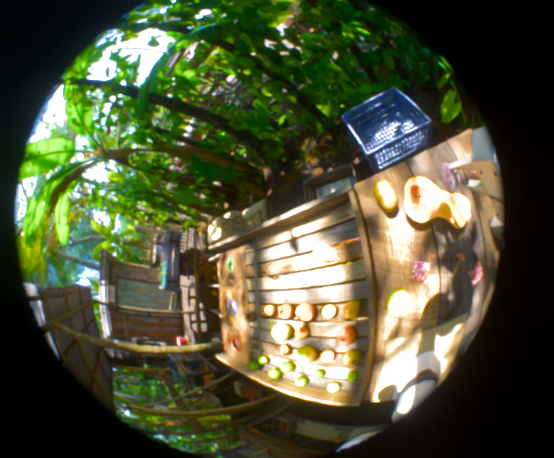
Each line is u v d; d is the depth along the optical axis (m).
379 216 0.406
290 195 1.815
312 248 0.598
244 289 0.838
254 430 0.419
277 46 0.673
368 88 0.715
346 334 0.352
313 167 1.641
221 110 1.298
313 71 0.779
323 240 0.572
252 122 1.525
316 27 0.525
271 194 2.053
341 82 0.799
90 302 1.309
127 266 3.337
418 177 0.276
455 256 0.174
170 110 1.133
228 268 0.992
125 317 2.704
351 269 0.465
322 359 0.380
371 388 0.199
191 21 0.316
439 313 0.164
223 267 1.040
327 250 0.544
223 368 1.840
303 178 1.719
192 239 3.938
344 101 1.405
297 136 1.909
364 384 0.209
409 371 0.121
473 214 0.126
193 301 3.301
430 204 0.243
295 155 1.875
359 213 0.419
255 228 0.754
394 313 0.255
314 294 0.542
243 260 0.896
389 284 0.334
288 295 0.627
